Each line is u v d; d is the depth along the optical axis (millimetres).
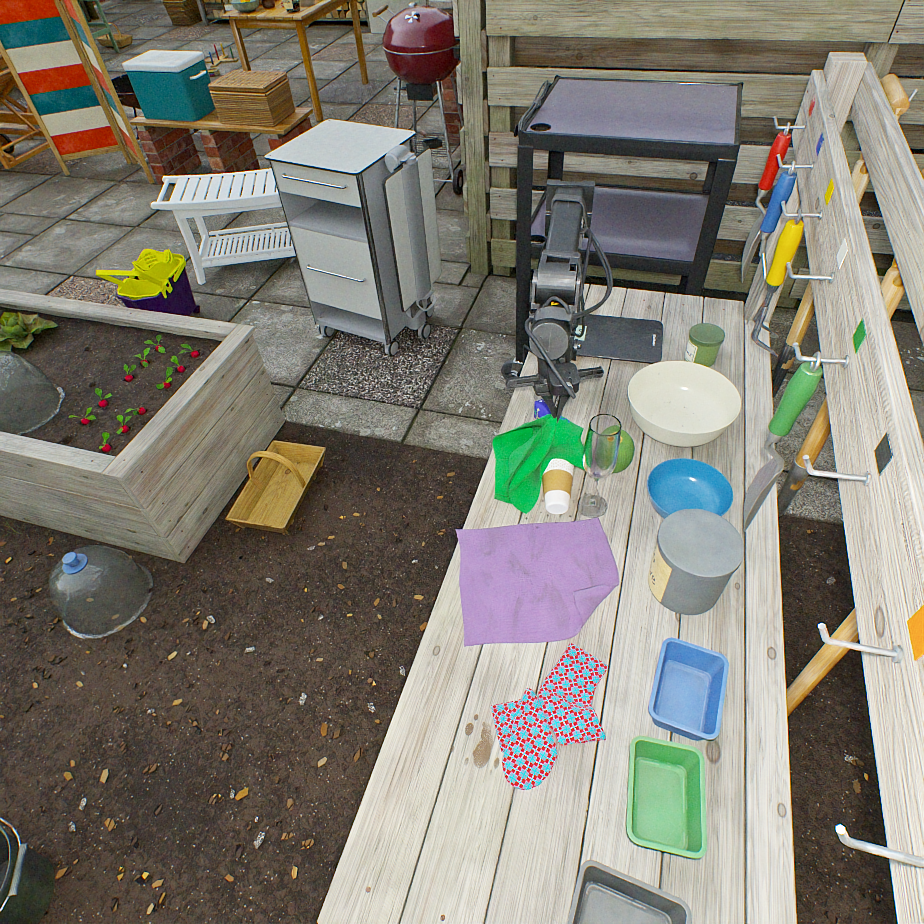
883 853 375
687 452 1234
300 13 4607
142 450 1854
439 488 2330
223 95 3800
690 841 767
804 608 1915
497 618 1007
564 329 931
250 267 3540
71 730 1781
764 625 975
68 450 1872
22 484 2065
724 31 2289
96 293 3438
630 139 1842
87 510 2063
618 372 1413
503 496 1146
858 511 578
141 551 2190
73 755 1733
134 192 4345
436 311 3132
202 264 3389
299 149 2407
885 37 2168
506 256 3239
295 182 2413
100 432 2011
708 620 986
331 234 2512
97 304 2434
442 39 3489
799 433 2421
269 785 1652
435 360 2859
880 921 1388
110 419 2052
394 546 2159
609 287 1022
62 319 2486
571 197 1054
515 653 966
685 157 1831
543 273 953
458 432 2527
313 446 2390
